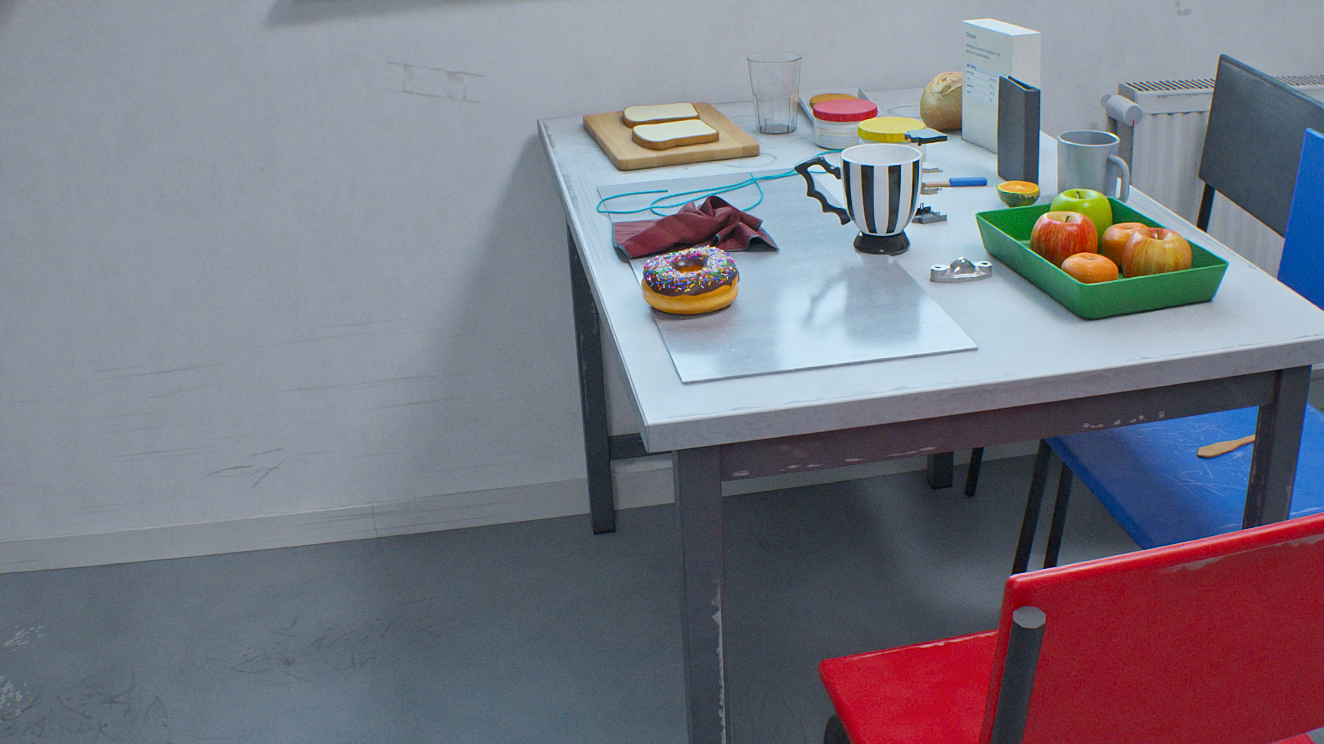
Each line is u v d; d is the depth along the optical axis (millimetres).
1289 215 2063
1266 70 2536
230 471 2526
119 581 2489
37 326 2366
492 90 2342
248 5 2224
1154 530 1580
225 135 2299
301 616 2367
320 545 2590
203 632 2327
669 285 1463
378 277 2434
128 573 2515
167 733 2061
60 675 2206
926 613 2274
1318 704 995
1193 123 2447
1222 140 2301
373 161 2356
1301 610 929
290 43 2259
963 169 1944
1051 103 2498
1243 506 1610
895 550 2463
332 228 2388
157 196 2318
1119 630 897
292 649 2274
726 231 1659
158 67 2237
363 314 2454
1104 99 2443
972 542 2468
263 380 2471
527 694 2138
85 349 2397
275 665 2232
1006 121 1852
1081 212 1560
